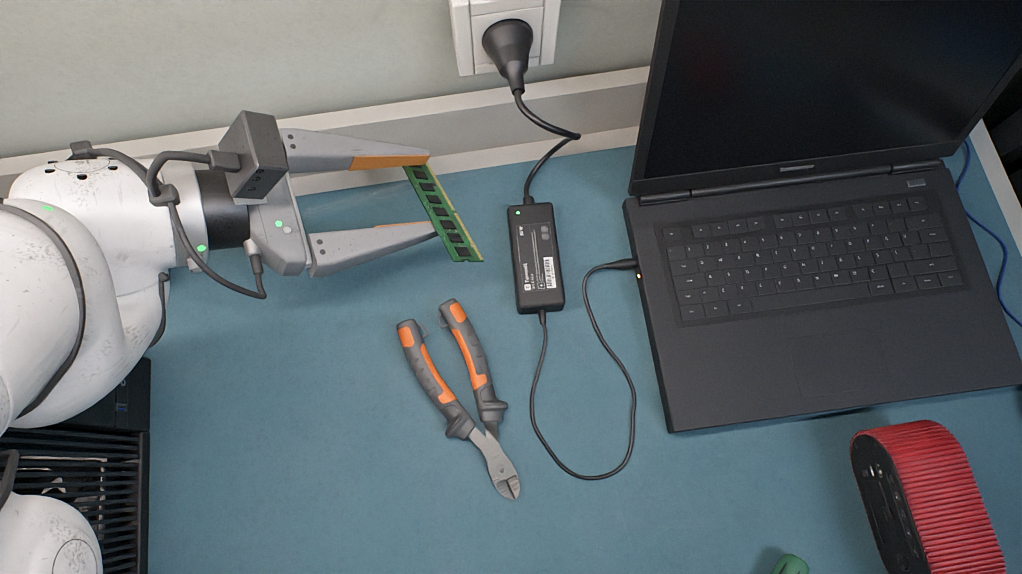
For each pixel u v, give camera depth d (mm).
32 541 247
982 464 560
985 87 541
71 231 321
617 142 652
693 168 576
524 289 573
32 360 269
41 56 455
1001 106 820
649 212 602
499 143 642
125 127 549
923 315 574
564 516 544
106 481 495
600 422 568
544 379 579
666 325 569
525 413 569
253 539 537
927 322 572
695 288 580
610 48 559
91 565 270
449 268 609
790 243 592
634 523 543
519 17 444
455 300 573
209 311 595
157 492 548
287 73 517
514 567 532
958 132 584
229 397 572
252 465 555
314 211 625
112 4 421
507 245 616
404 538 538
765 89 509
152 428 563
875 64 503
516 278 577
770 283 580
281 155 389
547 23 455
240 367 580
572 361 584
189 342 586
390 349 586
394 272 607
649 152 552
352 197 630
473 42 462
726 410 548
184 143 559
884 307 576
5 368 251
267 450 559
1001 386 556
